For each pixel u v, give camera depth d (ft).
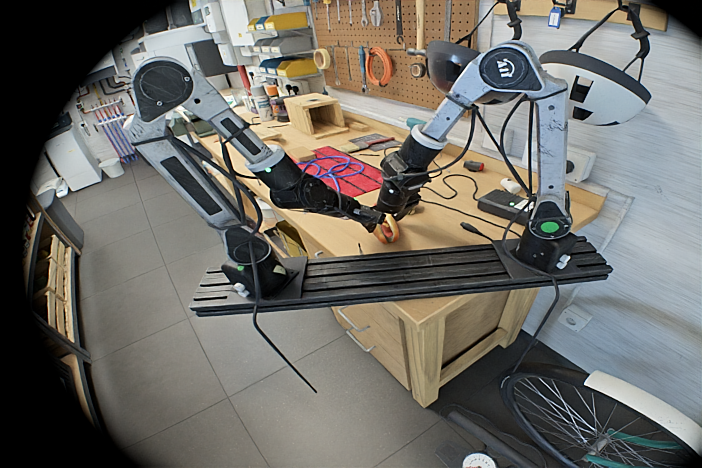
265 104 4.858
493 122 3.080
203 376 4.408
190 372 4.454
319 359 4.647
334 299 1.886
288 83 5.525
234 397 4.160
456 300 1.974
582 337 3.836
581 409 3.910
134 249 6.871
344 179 3.263
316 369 4.516
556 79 1.264
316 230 2.590
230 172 1.186
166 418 3.864
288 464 3.471
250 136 1.299
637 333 3.160
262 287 1.788
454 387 4.255
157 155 1.140
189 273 6.189
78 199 9.096
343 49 3.968
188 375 4.413
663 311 2.798
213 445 3.614
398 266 2.043
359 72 4.015
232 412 3.985
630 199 2.442
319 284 1.935
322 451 3.606
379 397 4.169
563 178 1.524
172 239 7.127
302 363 4.596
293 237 5.060
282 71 4.554
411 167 1.743
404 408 4.041
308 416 3.964
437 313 1.915
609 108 1.676
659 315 2.852
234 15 5.137
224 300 1.847
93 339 4.870
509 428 3.778
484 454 2.153
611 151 2.403
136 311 5.399
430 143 1.581
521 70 1.156
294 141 4.238
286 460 3.509
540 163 1.496
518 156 3.096
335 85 4.601
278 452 3.584
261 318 5.272
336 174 3.360
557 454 3.362
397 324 2.610
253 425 3.852
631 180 2.412
